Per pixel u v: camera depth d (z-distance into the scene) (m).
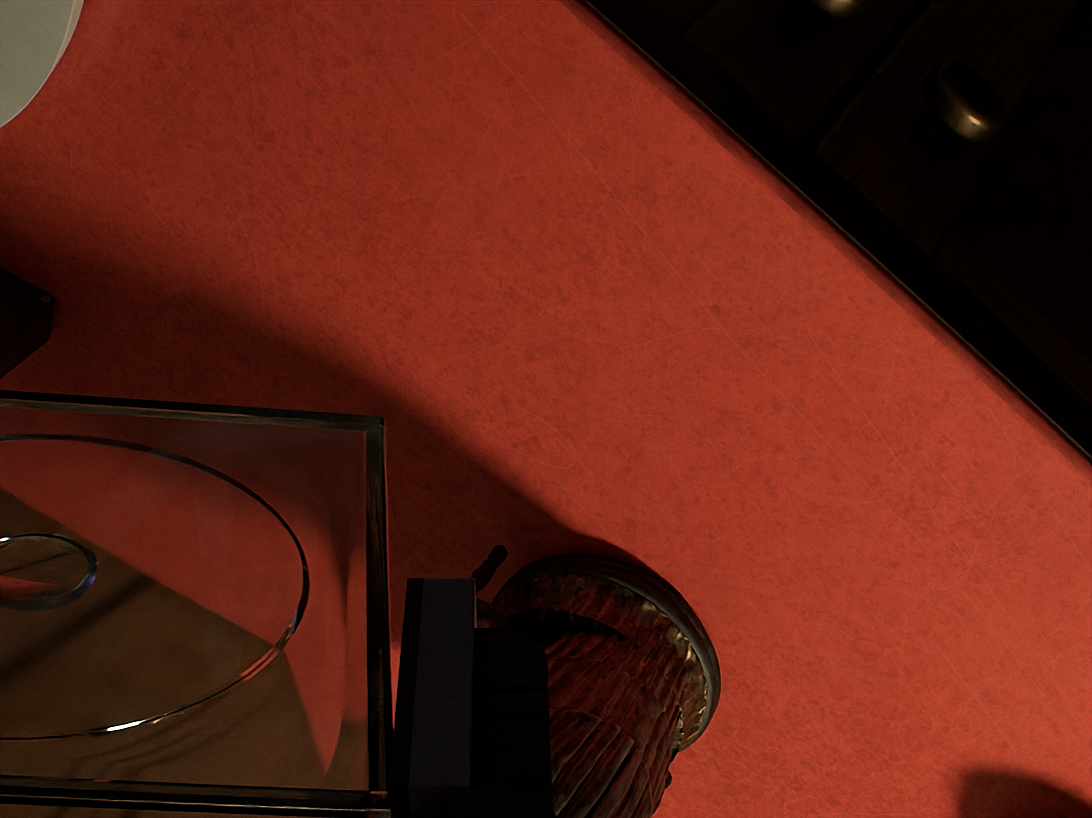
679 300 0.565
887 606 0.611
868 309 0.548
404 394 0.617
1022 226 0.679
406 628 0.168
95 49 0.570
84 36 0.569
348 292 0.599
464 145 0.554
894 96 0.660
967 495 0.577
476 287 0.583
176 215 0.600
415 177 0.566
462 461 0.626
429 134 0.555
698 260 0.555
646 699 0.595
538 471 0.619
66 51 0.574
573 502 0.623
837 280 0.546
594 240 0.561
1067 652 0.601
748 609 0.628
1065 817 0.642
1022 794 0.642
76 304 0.636
